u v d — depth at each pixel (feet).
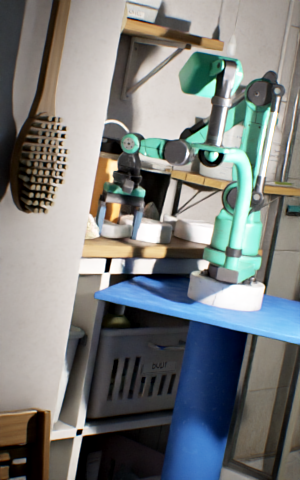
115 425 8.027
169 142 7.587
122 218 8.095
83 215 5.276
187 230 8.451
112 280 9.289
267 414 11.459
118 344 7.894
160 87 9.393
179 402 7.585
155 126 9.447
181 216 9.916
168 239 8.094
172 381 8.963
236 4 9.866
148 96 9.313
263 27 10.196
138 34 8.500
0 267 4.976
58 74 4.854
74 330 7.687
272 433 11.600
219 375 7.468
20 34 4.785
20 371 5.190
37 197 4.821
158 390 8.982
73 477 7.823
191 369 7.515
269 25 10.252
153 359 8.209
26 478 5.261
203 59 6.390
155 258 7.966
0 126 4.813
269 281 11.002
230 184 7.446
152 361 8.207
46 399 5.348
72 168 5.165
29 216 5.038
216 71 6.346
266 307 7.666
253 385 11.174
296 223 10.569
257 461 11.388
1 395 5.135
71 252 5.269
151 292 7.470
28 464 5.233
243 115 7.509
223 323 6.933
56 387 5.380
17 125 4.880
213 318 6.958
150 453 9.130
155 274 8.219
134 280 7.812
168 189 9.723
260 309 7.550
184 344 8.241
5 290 5.025
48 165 4.825
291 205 10.859
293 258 11.215
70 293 5.319
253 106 7.374
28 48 4.833
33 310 5.171
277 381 11.464
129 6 8.134
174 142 7.573
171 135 9.610
